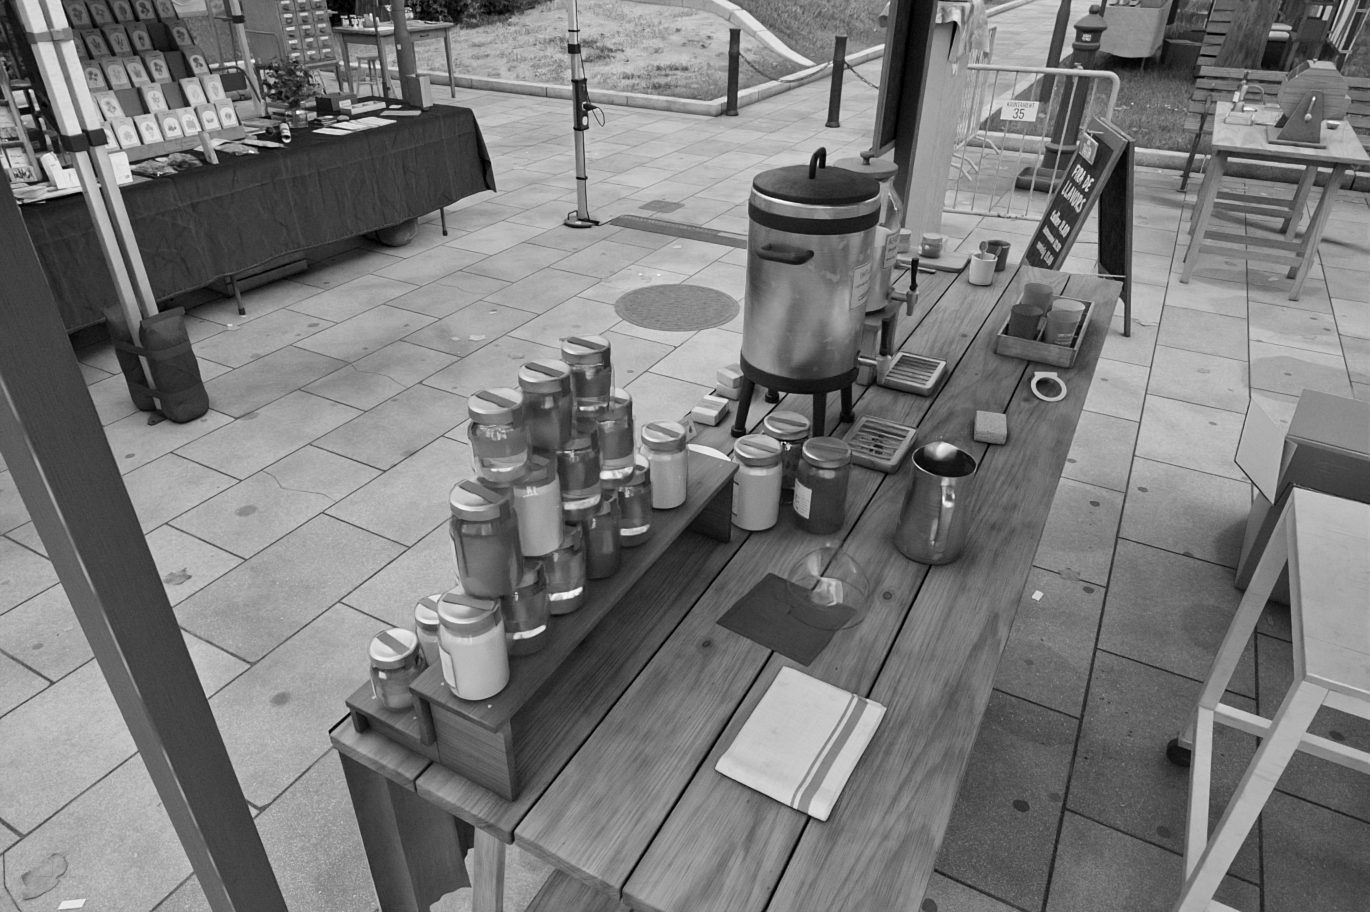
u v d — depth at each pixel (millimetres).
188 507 3003
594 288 4822
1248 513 3050
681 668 1259
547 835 1027
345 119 4947
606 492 1159
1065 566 2787
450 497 927
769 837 1029
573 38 5231
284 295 4678
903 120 2863
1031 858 1914
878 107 2694
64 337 715
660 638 1311
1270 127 4915
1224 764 2135
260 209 4257
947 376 2079
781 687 1222
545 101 9695
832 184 1526
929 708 1200
